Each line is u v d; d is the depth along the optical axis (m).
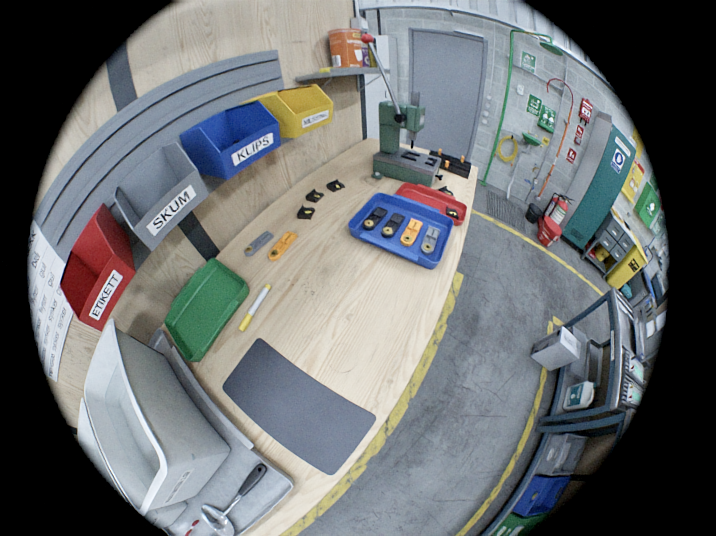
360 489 0.692
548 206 1.656
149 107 0.178
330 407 0.328
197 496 0.144
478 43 0.825
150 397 0.186
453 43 1.008
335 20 0.365
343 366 0.377
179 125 0.283
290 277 0.507
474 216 1.889
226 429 0.287
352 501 0.634
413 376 1.114
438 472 0.700
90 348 0.179
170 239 0.418
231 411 0.317
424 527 0.407
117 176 0.196
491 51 0.820
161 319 0.450
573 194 1.268
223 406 0.322
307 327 0.430
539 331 1.111
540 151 1.408
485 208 1.968
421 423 0.930
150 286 0.392
